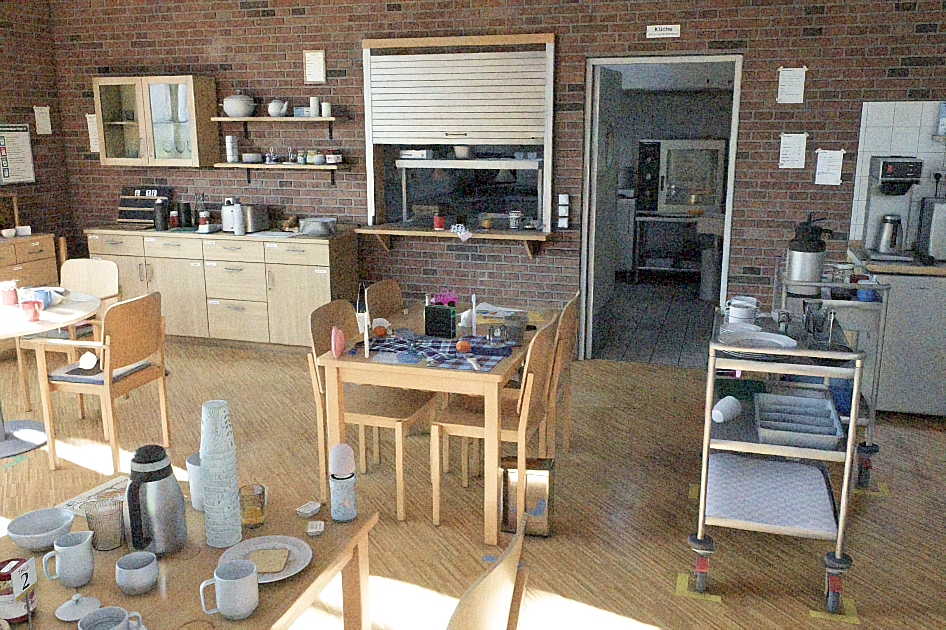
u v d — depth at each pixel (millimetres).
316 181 6308
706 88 8716
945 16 4867
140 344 4099
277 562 1820
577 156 5679
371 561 3274
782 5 5112
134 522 1769
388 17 5864
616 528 3535
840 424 2987
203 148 6282
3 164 6343
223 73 6342
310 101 5974
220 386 5439
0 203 6225
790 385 3625
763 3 5137
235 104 6112
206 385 5460
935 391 4723
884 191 4775
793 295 3929
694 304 7828
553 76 5582
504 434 3428
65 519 1959
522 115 5700
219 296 6217
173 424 4759
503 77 5683
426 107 5891
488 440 3292
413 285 6250
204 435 1855
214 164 6272
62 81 6791
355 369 3421
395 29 5868
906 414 4894
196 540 1937
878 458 4259
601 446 4424
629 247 8670
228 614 1614
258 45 6209
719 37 5253
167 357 6110
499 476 3346
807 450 2886
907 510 3692
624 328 6931
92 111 6766
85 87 6742
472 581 3131
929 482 3976
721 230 7321
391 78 5922
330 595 3040
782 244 5408
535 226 5948
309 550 1854
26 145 6537
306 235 6052
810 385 3601
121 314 3926
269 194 6446
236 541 1923
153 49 6477
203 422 1853
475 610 1508
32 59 6556
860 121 5122
